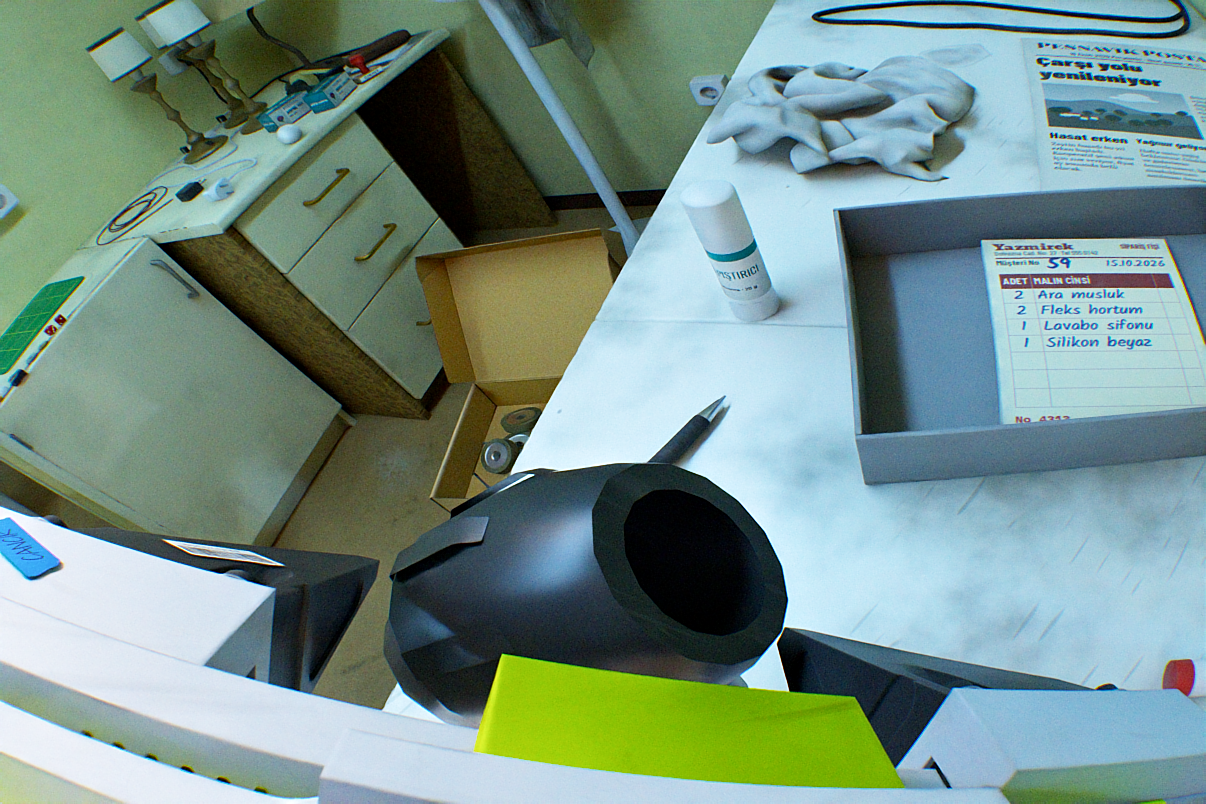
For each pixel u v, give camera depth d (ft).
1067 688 0.294
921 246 1.289
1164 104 1.336
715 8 4.317
